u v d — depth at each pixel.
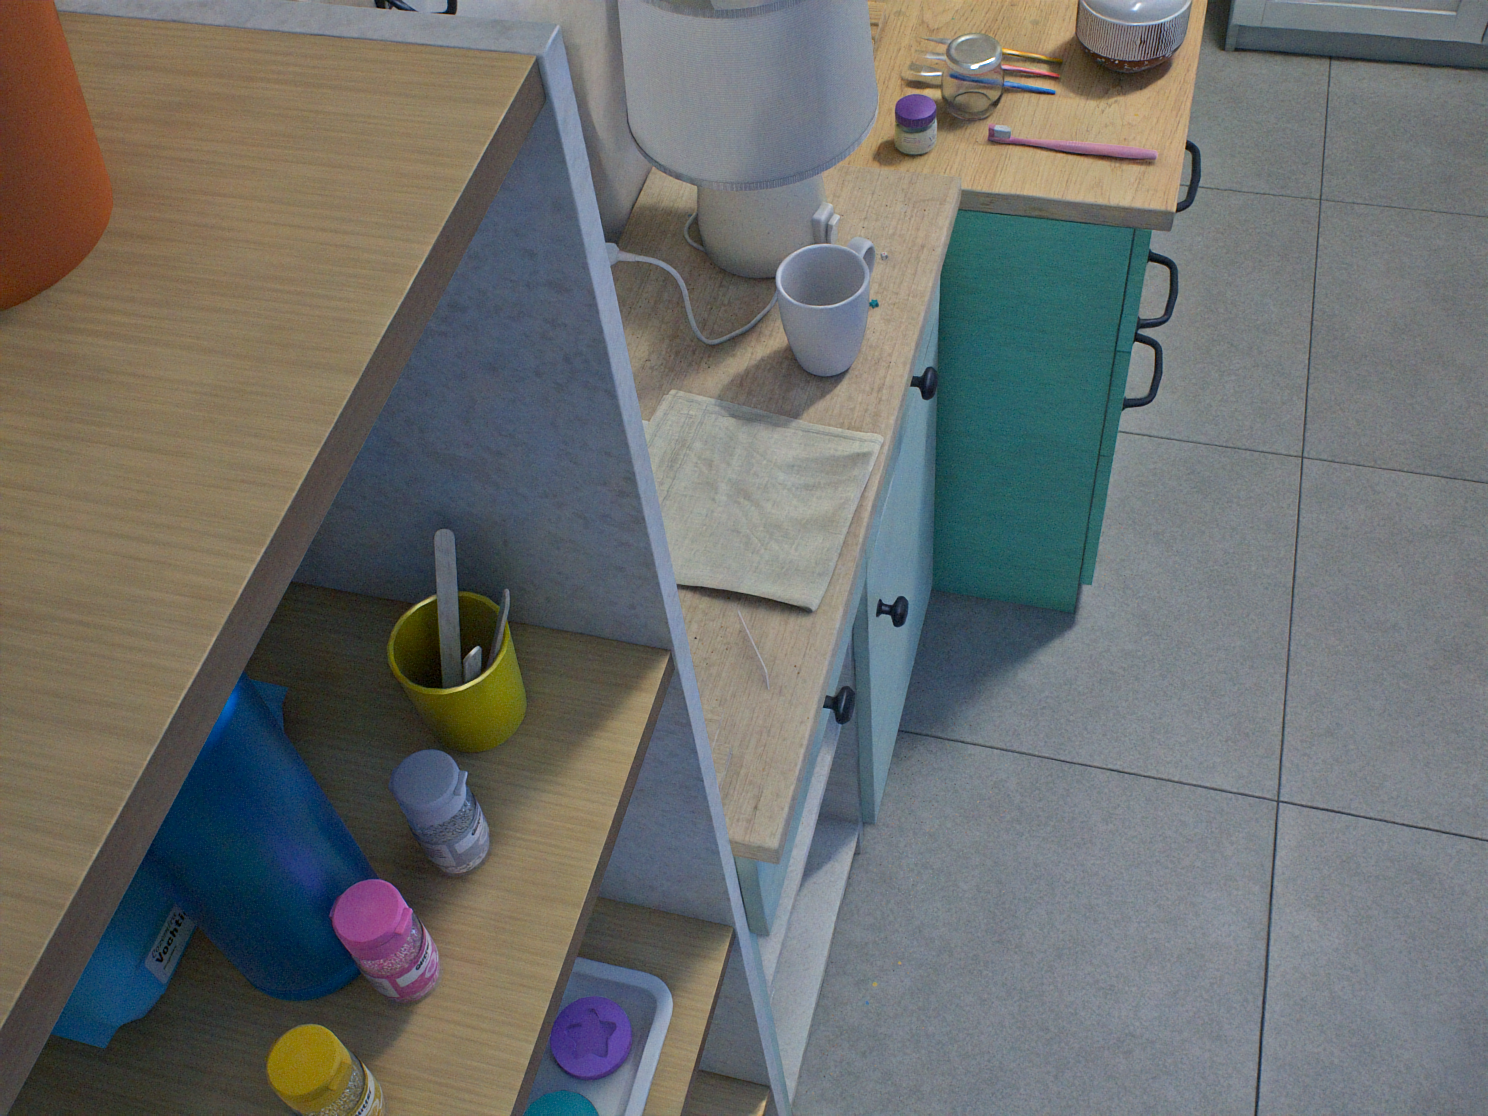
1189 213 2.666
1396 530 2.228
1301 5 2.790
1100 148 1.633
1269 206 2.659
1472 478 2.272
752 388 1.416
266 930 0.631
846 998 1.884
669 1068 1.025
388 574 0.807
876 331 1.446
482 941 0.705
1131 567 2.230
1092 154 1.645
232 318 0.439
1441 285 2.511
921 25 1.810
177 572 0.385
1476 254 2.546
